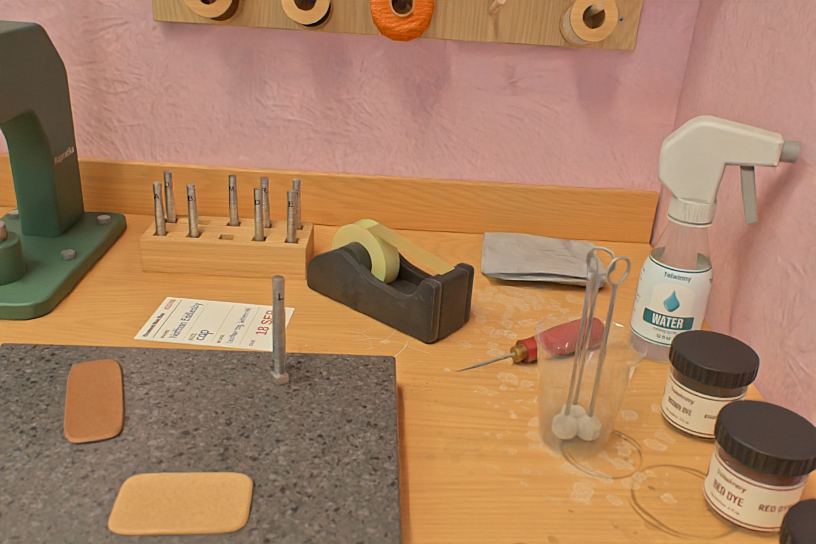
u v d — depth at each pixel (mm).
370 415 489
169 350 546
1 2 777
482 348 634
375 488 427
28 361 522
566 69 803
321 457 448
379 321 666
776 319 586
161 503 403
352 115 823
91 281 702
